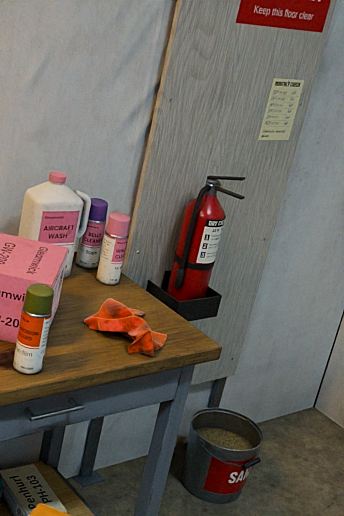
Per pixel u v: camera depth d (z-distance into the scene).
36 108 2.437
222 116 2.826
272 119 2.974
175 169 2.798
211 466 3.153
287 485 3.419
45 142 2.504
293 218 3.344
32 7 2.300
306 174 3.279
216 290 3.175
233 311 3.287
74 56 2.441
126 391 2.221
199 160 2.846
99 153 2.641
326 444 3.750
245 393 3.644
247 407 3.697
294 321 3.639
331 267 3.638
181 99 2.689
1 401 1.918
